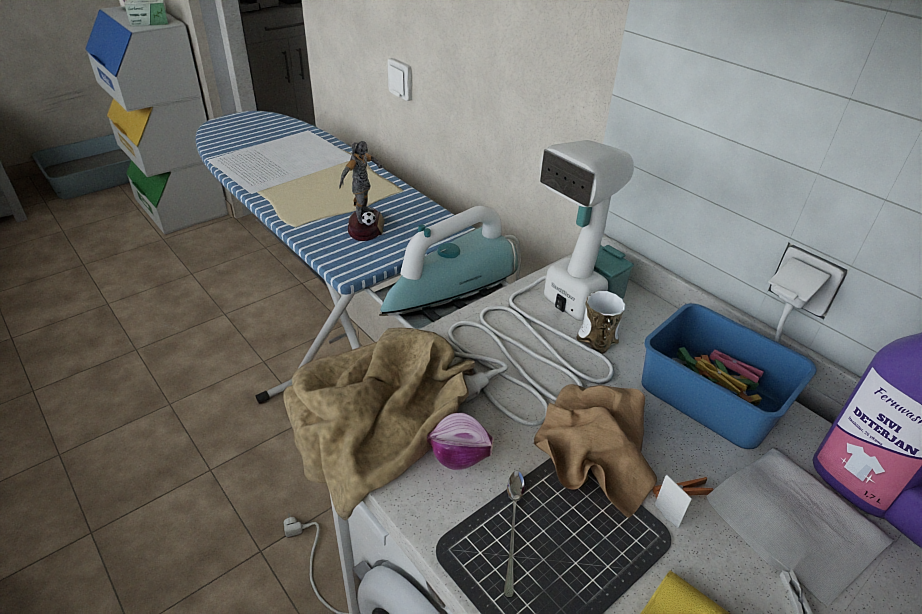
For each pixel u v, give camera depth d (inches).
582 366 37.82
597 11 39.48
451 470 31.64
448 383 34.67
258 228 114.33
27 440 75.78
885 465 28.59
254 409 80.73
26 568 63.42
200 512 68.96
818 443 33.76
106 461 73.78
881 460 28.66
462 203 58.68
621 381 36.93
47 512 68.37
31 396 81.25
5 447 74.88
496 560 27.86
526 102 47.29
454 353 37.59
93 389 82.53
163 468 73.27
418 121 59.16
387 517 29.57
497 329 40.23
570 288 40.03
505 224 54.87
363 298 84.92
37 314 93.83
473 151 54.46
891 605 26.93
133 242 109.52
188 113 103.66
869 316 33.29
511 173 51.69
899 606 26.91
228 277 102.50
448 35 51.25
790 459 32.39
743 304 38.98
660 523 29.57
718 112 35.49
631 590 27.08
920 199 29.41
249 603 61.39
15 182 124.64
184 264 104.97
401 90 58.21
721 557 28.42
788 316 36.92
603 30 39.67
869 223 31.54
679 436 33.83
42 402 80.52
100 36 99.88
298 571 64.08
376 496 30.32
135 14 94.07
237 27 97.40
